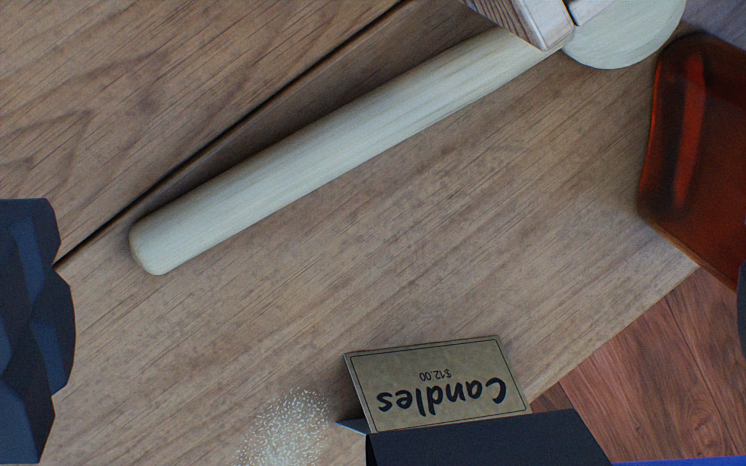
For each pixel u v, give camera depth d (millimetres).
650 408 1782
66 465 493
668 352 1745
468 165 508
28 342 101
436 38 476
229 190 445
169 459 512
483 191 516
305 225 489
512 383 537
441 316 536
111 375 483
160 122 446
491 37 452
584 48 462
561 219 539
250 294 493
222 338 497
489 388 532
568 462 55
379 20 466
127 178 450
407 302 526
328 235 496
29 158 431
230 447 522
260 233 483
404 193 501
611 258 561
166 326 484
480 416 521
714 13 524
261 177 445
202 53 441
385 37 467
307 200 485
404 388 520
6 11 404
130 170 449
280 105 462
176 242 444
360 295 514
